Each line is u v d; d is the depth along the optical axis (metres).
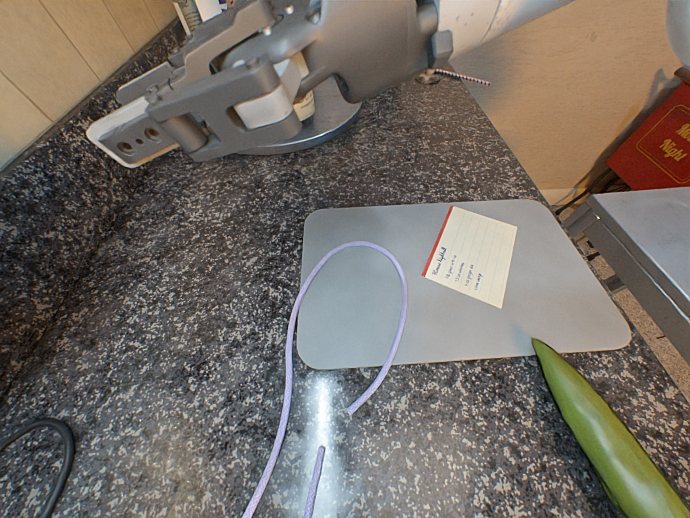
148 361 0.230
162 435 0.199
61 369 0.227
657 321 0.337
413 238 0.304
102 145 0.120
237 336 0.243
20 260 0.230
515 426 0.201
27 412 0.208
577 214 0.434
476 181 0.369
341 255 0.291
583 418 0.182
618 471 0.163
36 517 0.173
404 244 0.299
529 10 0.112
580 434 0.182
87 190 0.293
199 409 0.209
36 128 0.257
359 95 0.127
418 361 0.225
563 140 1.240
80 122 0.290
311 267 0.282
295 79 0.101
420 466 0.188
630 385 0.217
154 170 0.386
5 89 0.234
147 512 0.174
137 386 0.219
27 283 0.234
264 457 0.191
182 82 0.105
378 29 0.100
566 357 0.231
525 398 0.212
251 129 0.098
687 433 0.198
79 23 0.306
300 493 0.180
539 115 1.124
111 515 0.174
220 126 0.097
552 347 0.232
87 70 0.313
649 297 0.344
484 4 0.102
